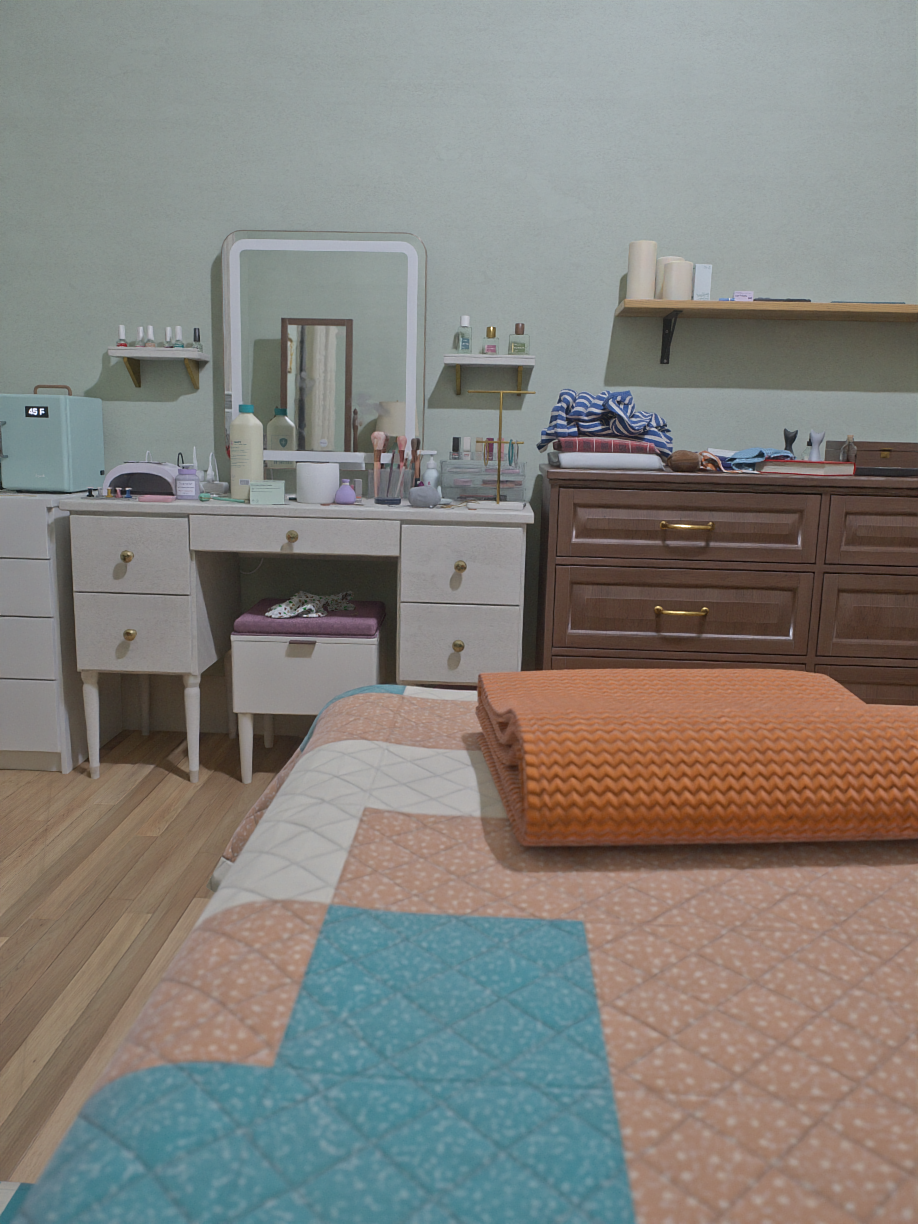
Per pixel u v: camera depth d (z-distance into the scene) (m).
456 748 1.100
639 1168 0.476
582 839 0.804
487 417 2.821
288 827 0.864
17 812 2.366
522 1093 0.528
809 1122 0.511
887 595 2.386
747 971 0.654
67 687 2.614
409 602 2.456
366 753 1.054
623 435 2.483
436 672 2.471
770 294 2.724
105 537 2.446
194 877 2.049
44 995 1.615
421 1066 0.548
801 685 1.114
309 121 2.696
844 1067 0.556
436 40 2.644
